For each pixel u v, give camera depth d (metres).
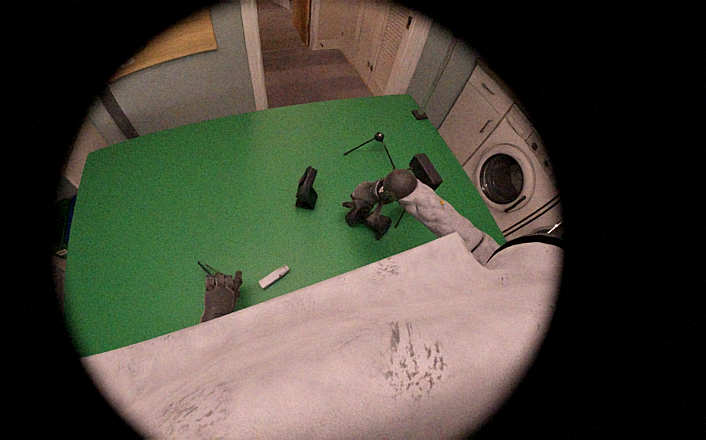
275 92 2.263
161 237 0.716
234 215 0.756
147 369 0.116
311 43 2.607
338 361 0.060
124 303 0.627
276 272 0.659
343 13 2.279
